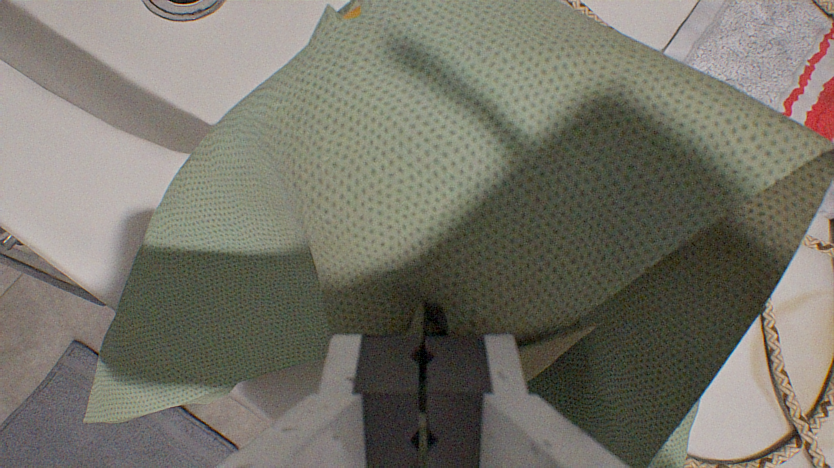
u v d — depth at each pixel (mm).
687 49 282
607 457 72
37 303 1066
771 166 99
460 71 108
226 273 176
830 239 260
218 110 409
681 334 137
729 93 102
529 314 107
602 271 111
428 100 106
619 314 153
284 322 190
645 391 151
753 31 287
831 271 256
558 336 110
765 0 293
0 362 1032
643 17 291
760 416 235
